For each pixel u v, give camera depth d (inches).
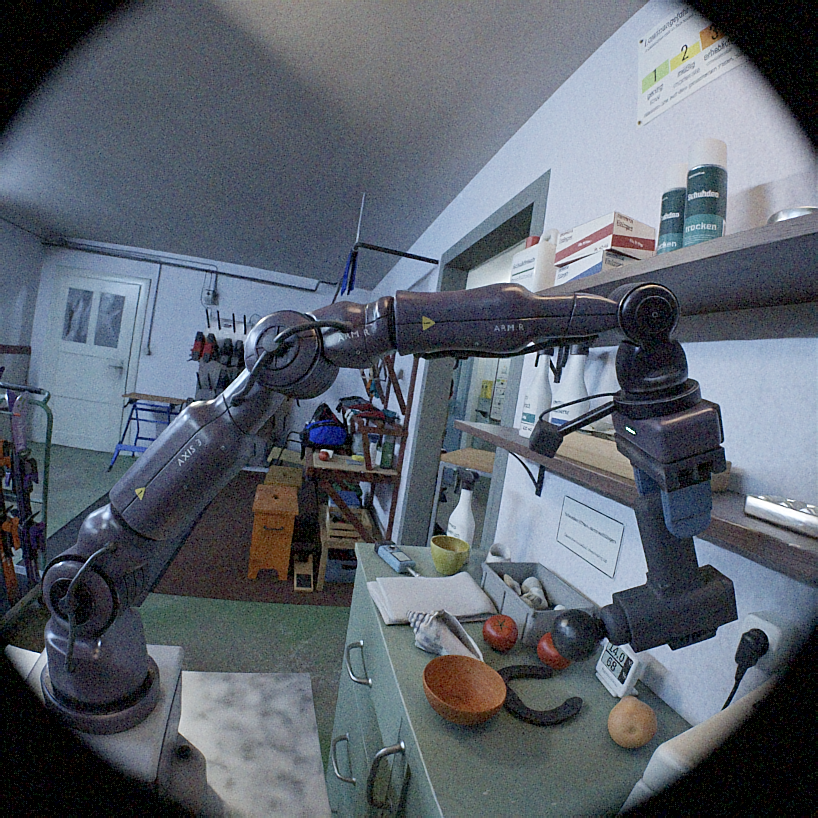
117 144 78.53
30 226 148.27
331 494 93.46
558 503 39.04
